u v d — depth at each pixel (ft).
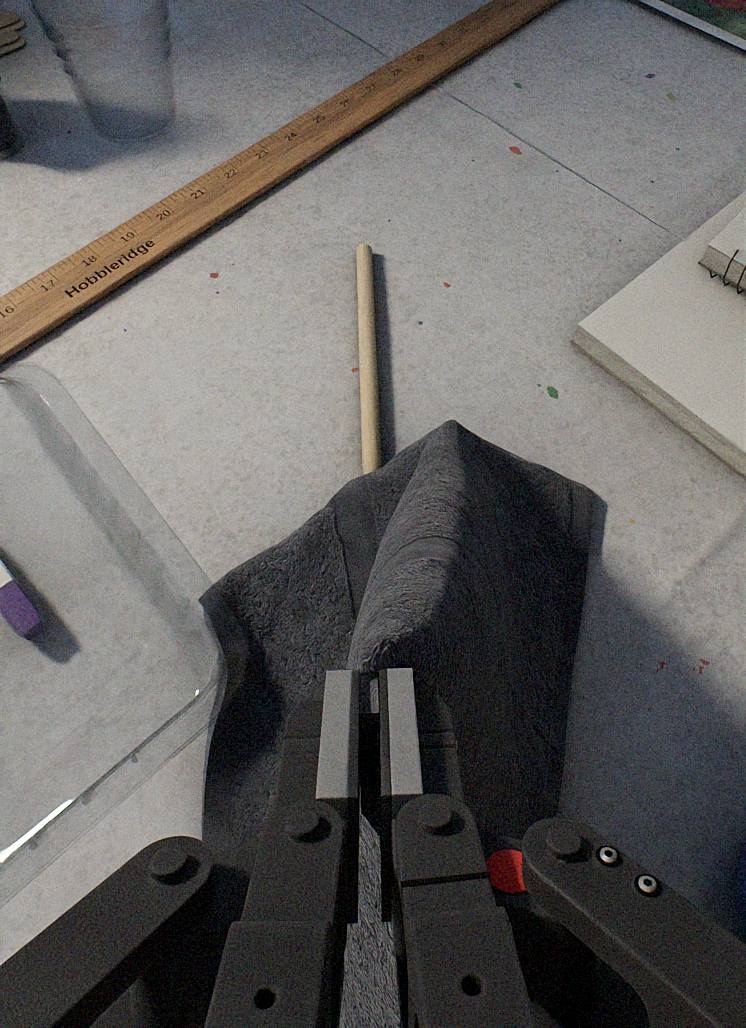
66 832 0.971
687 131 1.897
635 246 1.645
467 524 0.897
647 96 1.985
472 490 1.012
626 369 1.396
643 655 1.124
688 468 1.317
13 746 1.028
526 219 1.686
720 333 1.433
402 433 1.344
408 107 1.923
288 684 1.069
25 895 0.929
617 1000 0.388
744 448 1.282
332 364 1.431
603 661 1.119
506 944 0.328
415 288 1.552
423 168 1.781
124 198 1.688
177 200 1.661
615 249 1.637
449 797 0.427
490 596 0.839
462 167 1.788
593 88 1.999
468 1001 0.305
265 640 1.097
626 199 1.736
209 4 2.194
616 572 1.202
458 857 0.390
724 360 1.394
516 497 1.222
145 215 1.629
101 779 1.007
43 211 1.655
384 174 1.764
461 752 0.693
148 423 1.339
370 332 1.443
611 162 1.815
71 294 1.488
